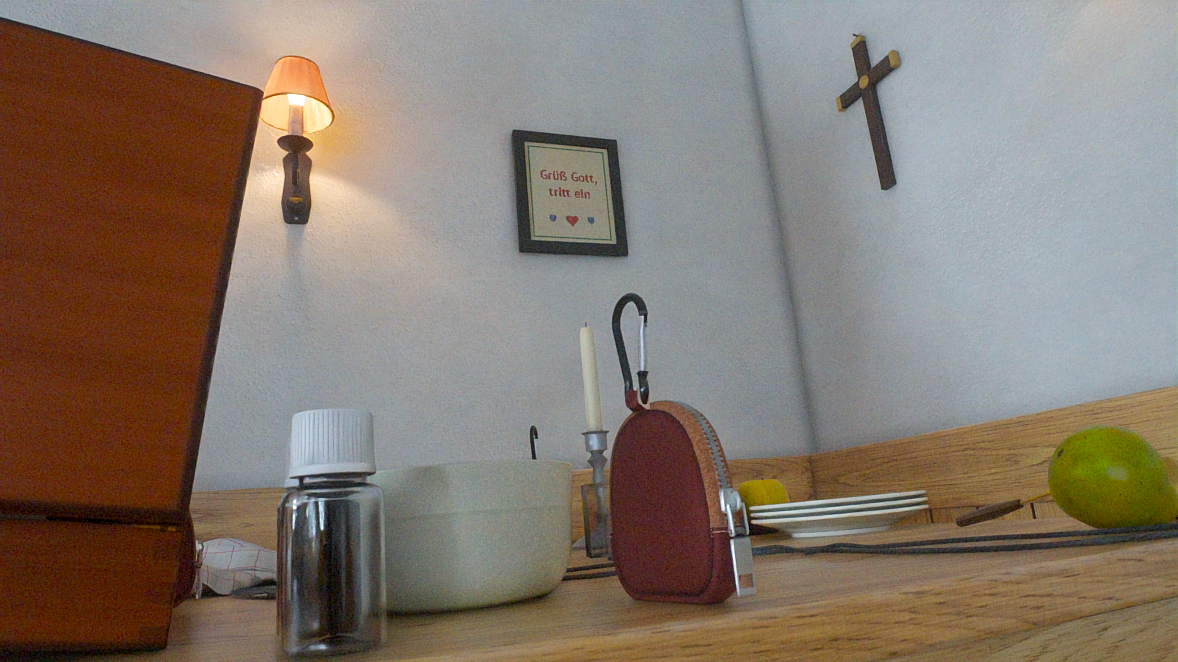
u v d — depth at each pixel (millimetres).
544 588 389
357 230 1539
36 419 277
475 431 1511
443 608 362
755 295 1835
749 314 1814
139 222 313
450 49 1729
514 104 1747
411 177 1611
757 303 1830
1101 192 1109
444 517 360
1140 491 443
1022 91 1239
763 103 1989
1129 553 356
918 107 1464
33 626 282
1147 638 412
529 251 1646
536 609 349
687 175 1862
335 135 1578
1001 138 1280
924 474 1362
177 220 321
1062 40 1168
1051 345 1190
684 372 1710
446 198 1626
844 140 1677
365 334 1488
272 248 1471
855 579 352
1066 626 394
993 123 1296
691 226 1825
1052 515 1123
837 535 765
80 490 278
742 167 1929
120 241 307
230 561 703
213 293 320
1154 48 1031
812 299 1788
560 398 1592
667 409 338
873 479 1490
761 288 1846
